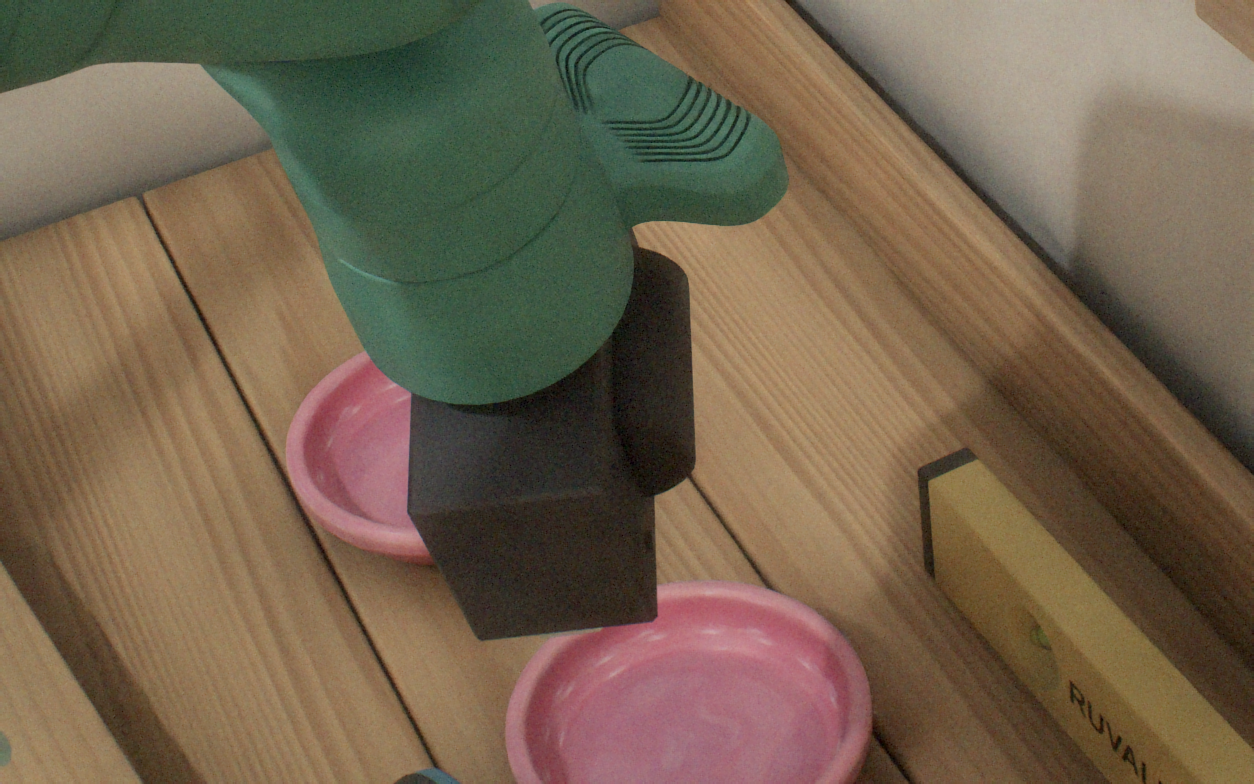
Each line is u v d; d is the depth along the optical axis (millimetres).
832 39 1200
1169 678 867
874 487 1032
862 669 915
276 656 991
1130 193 971
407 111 610
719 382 1093
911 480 1033
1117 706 870
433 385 681
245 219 1221
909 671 951
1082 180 1005
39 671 945
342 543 1038
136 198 1245
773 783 904
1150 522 971
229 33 522
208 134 1262
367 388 1085
